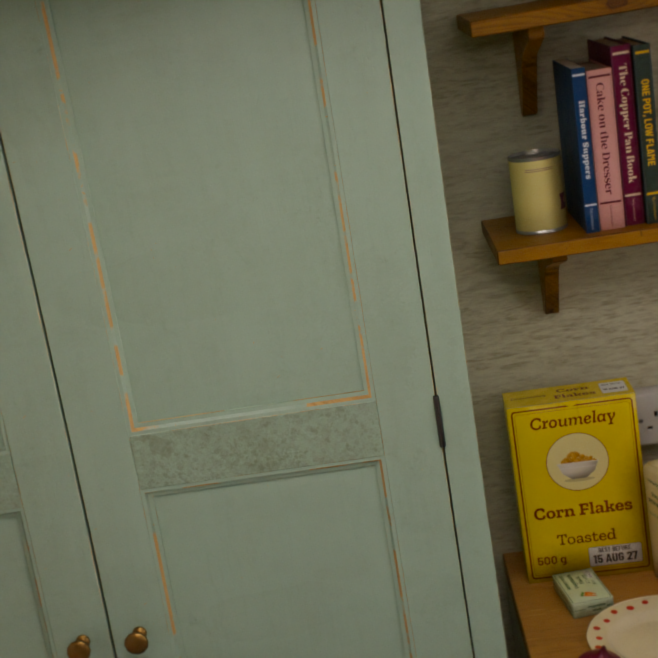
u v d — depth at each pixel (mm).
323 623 1609
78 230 1470
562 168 1973
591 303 2030
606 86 1747
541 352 2052
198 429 1533
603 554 2011
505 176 1978
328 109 1430
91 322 1499
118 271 1492
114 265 1490
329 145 1445
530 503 1992
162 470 1547
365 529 1575
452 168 1976
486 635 1598
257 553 1585
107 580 1587
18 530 1581
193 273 1491
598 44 1819
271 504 1568
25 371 1516
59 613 1599
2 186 1457
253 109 1440
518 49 1874
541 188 1818
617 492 1982
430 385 1513
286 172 1458
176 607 1606
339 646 1617
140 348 1517
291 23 1414
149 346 1516
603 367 2058
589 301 2029
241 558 1587
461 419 1523
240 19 1414
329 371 1521
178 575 1595
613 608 1881
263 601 1602
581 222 1832
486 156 1970
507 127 1958
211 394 1531
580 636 1861
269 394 1530
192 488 1559
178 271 1491
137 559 1579
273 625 1611
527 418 1955
